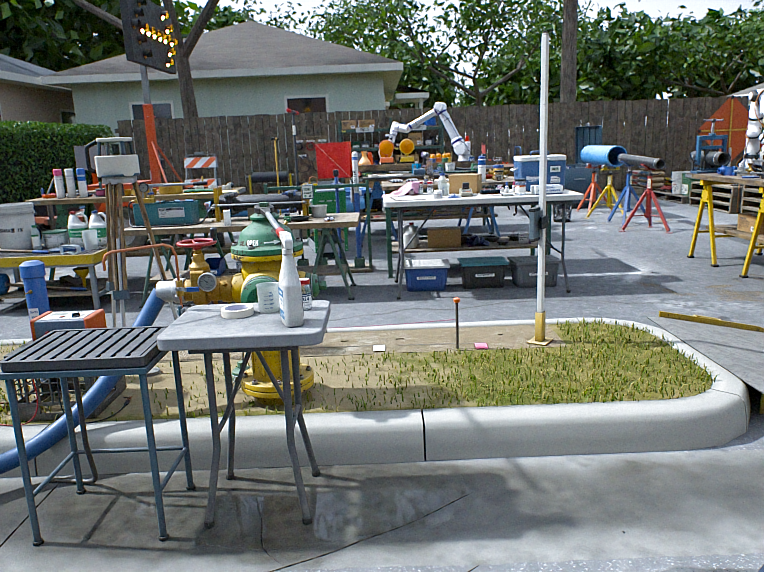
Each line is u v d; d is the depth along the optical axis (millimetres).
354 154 5793
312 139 12287
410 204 4707
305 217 4888
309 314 2077
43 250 5124
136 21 6898
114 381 2500
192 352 1948
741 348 3192
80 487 2292
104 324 2776
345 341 3466
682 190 10522
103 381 2477
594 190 9639
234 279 2586
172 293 2584
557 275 5116
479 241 5742
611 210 9283
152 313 2593
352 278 5421
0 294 4941
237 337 1879
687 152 12850
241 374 2108
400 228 4828
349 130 12068
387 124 12682
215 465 2045
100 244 5202
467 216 7461
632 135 12767
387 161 8065
